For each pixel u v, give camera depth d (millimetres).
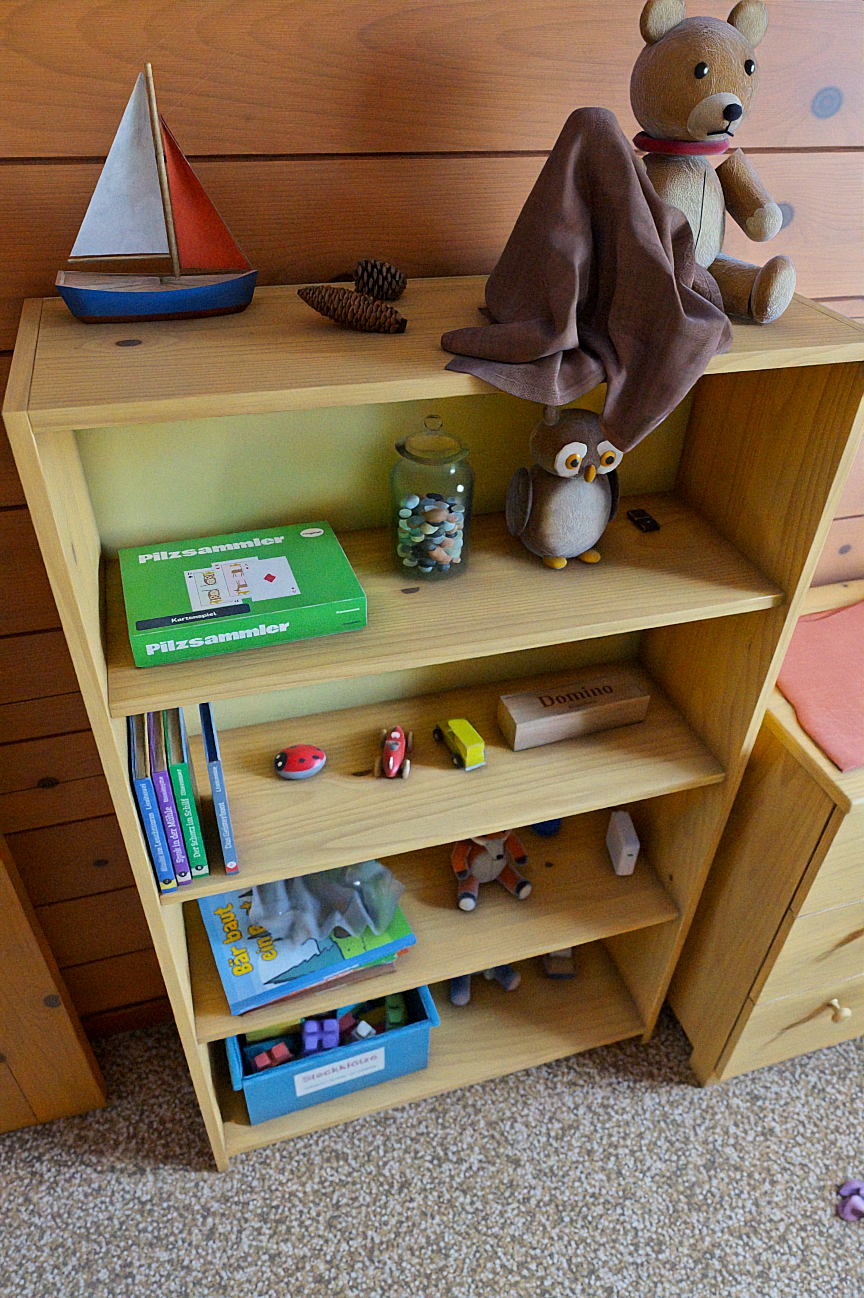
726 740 1203
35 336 772
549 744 1248
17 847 1299
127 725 990
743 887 1345
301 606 901
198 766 1191
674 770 1215
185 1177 1444
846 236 1101
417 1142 1498
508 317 790
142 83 720
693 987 1553
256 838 1096
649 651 1373
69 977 1511
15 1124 1473
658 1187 1454
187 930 1355
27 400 661
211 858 1070
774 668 1089
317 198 896
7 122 784
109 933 1474
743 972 1384
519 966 1700
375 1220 1403
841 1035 1564
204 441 990
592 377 754
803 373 946
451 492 1127
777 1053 1523
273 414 995
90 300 782
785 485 1003
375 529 1118
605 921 1392
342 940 1306
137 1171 1448
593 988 1668
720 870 1402
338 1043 1443
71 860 1348
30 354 737
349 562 1054
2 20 742
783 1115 1554
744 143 993
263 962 1273
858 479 1359
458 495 1133
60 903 1397
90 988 1546
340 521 1104
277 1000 1259
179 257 891
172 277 811
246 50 805
